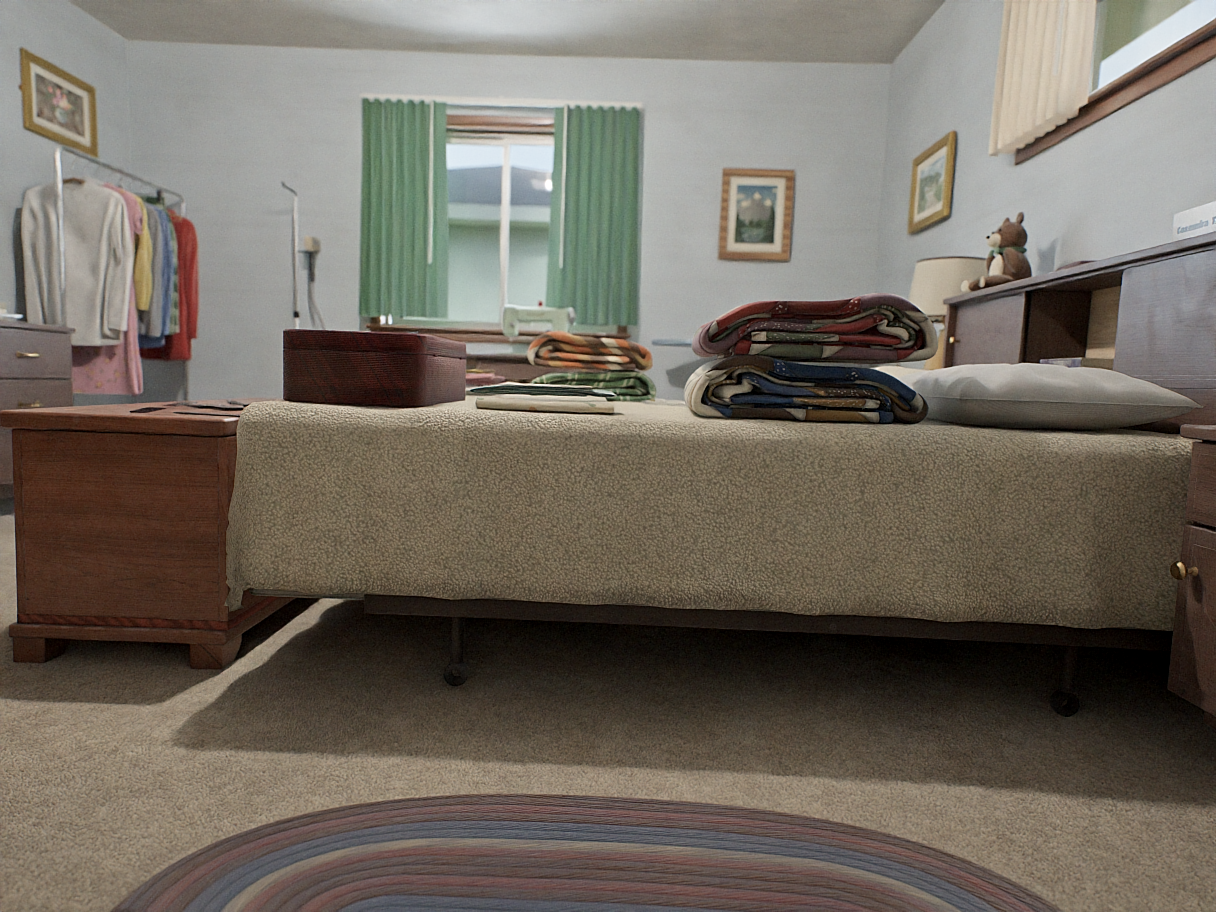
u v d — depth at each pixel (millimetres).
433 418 1557
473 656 1874
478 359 4252
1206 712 1432
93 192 3683
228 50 4555
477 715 1555
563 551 1549
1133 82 2291
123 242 3694
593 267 4470
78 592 1744
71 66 4139
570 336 2496
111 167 3936
